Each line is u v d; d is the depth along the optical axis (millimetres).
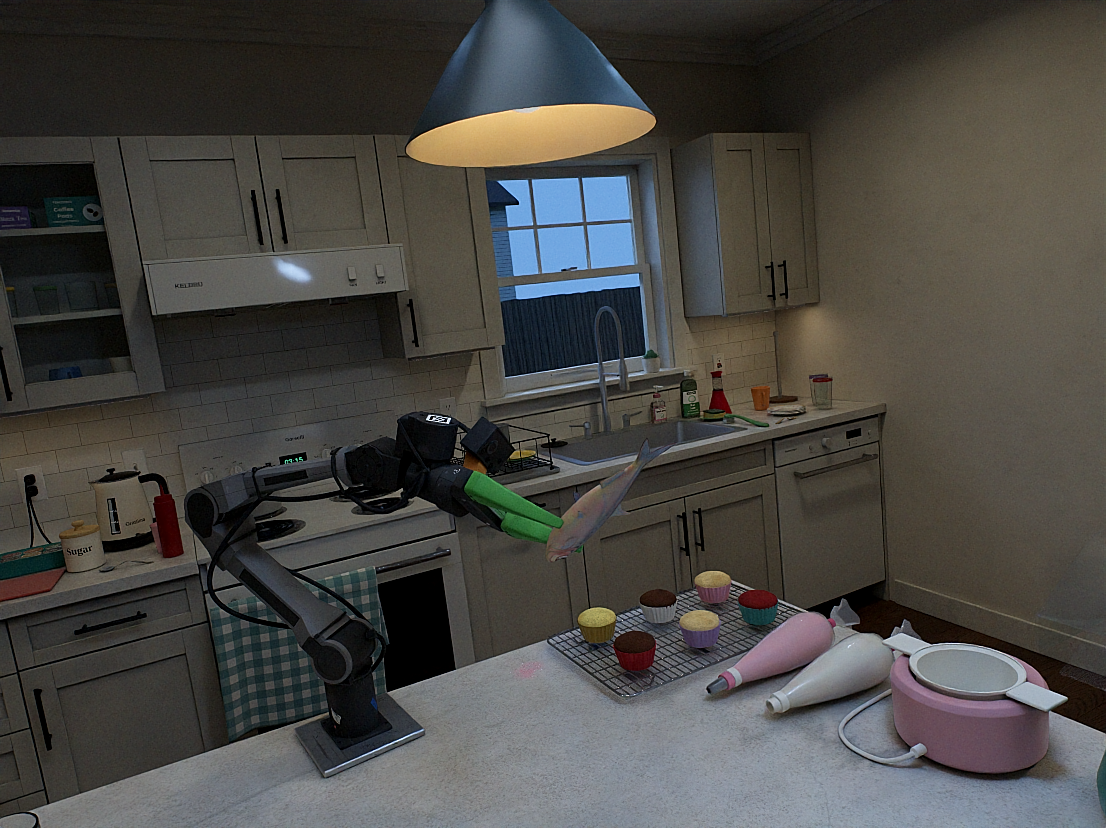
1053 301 2599
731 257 3261
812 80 3346
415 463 983
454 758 1019
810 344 3615
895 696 934
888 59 3001
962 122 2778
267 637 2127
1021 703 847
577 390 3257
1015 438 2799
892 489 3331
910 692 901
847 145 3240
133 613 2070
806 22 3268
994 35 2626
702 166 3252
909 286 3087
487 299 2775
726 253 3248
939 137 2866
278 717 2167
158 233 2283
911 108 2948
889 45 2987
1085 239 2478
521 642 2618
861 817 823
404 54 2870
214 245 2354
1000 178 2689
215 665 2168
